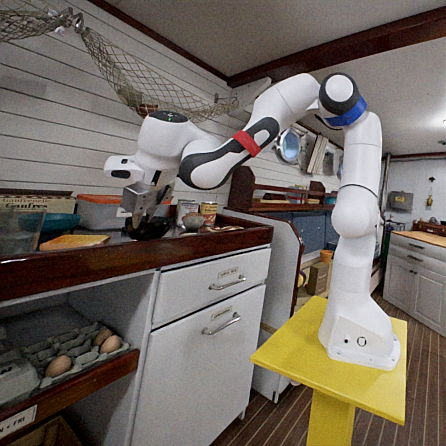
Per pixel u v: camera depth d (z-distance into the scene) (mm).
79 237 624
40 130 769
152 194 563
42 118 770
